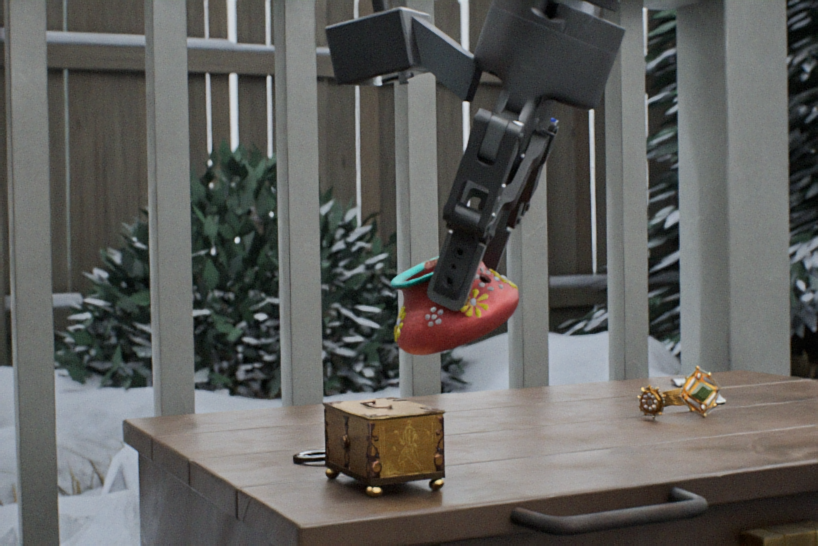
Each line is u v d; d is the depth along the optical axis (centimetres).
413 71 71.0
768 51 136.5
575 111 589.6
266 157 526.2
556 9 70.5
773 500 80.2
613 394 115.0
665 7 140.5
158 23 111.2
